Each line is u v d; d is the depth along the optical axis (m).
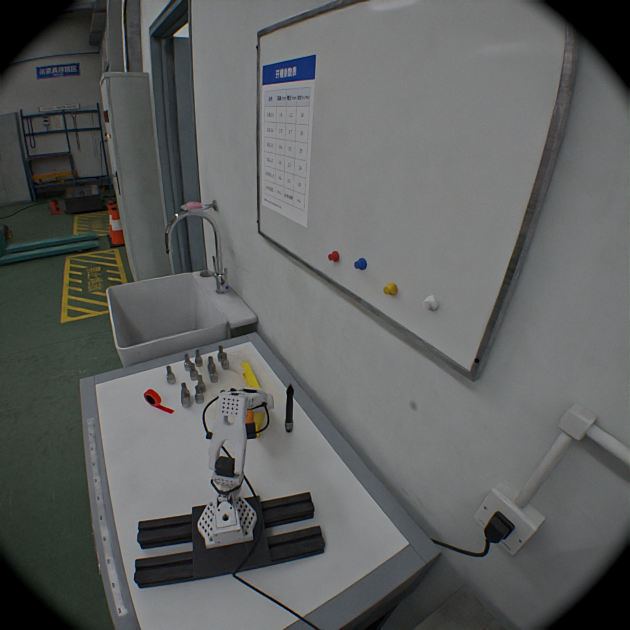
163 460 0.784
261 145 0.934
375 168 0.588
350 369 0.833
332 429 0.899
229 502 0.600
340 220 0.708
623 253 0.320
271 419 0.917
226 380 1.039
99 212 5.676
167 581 0.547
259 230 1.070
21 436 1.699
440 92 0.444
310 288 0.912
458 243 0.483
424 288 0.557
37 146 6.270
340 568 0.604
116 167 2.363
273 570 0.595
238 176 1.164
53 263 3.725
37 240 4.385
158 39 1.963
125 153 2.331
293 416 0.931
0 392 1.957
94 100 6.454
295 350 1.086
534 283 0.415
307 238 0.838
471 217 0.456
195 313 1.687
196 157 1.552
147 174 2.478
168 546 0.615
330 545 0.642
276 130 0.845
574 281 0.372
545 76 0.326
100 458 0.769
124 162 2.355
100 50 6.045
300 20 0.655
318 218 0.776
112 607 0.505
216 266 1.465
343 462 0.813
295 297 1.001
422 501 0.705
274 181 0.916
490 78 0.380
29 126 6.011
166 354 1.172
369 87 0.551
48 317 2.745
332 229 0.740
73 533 1.307
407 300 0.596
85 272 3.548
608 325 0.349
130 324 1.556
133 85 2.149
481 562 0.587
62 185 6.878
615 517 0.363
